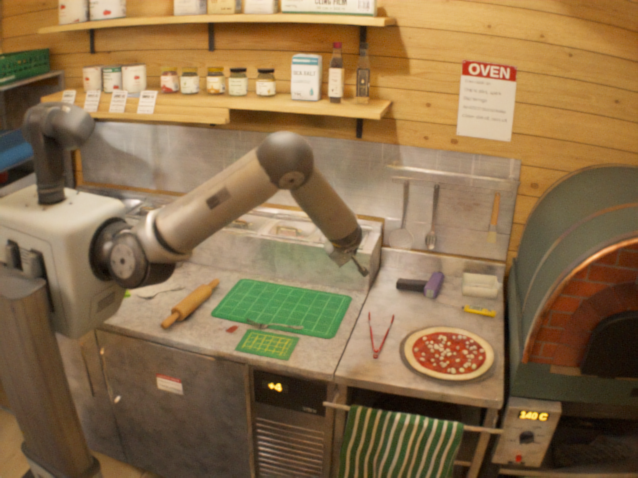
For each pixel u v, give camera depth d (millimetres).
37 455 1178
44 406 1041
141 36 2276
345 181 2256
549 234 1684
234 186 931
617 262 1306
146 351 1843
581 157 1937
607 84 1800
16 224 1036
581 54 1793
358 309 1991
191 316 1919
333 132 2199
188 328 1849
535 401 1512
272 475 1972
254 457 1958
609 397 1447
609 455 1632
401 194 2207
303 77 1979
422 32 1950
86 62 2403
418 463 1647
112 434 2110
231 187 933
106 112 2114
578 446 1712
